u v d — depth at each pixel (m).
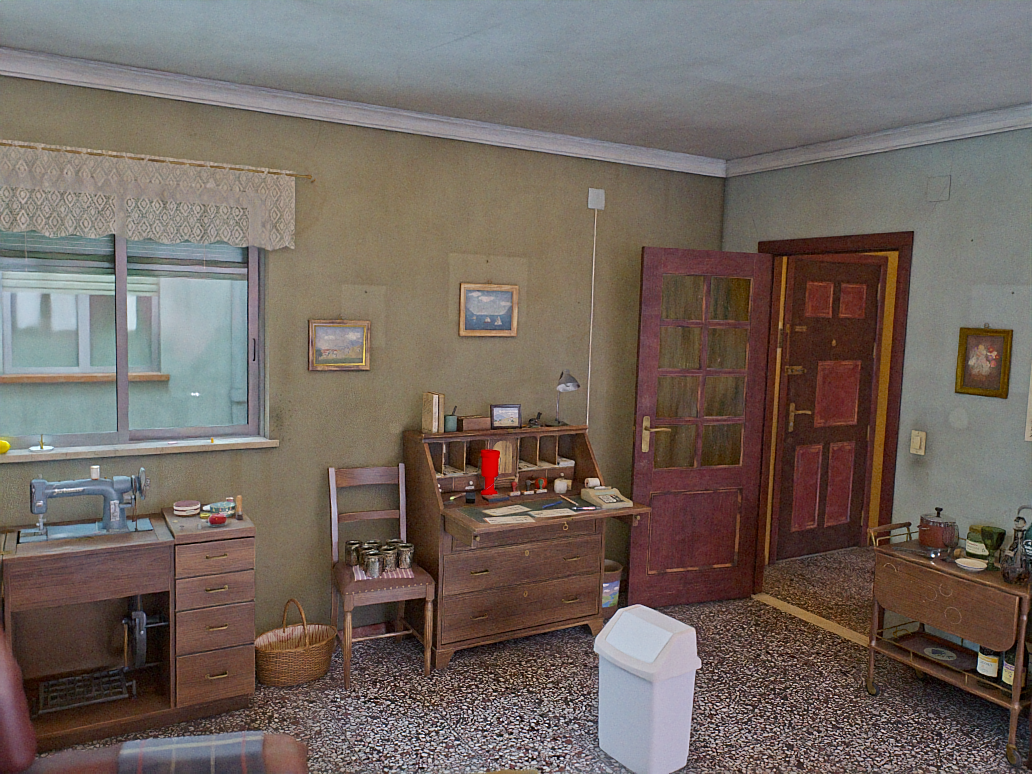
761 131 4.062
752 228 4.801
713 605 4.705
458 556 3.772
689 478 4.615
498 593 3.903
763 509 4.882
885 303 5.856
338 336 3.868
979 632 3.182
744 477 4.741
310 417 3.844
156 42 2.931
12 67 3.111
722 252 4.541
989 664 3.220
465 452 4.250
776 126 3.942
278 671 3.533
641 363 4.437
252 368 3.820
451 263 4.128
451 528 3.654
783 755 3.134
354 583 3.529
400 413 4.069
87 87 3.260
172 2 2.523
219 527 3.229
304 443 3.841
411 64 3.103
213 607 3.211
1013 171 3.502
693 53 2.862
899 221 3.974
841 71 3.018
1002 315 3.554
